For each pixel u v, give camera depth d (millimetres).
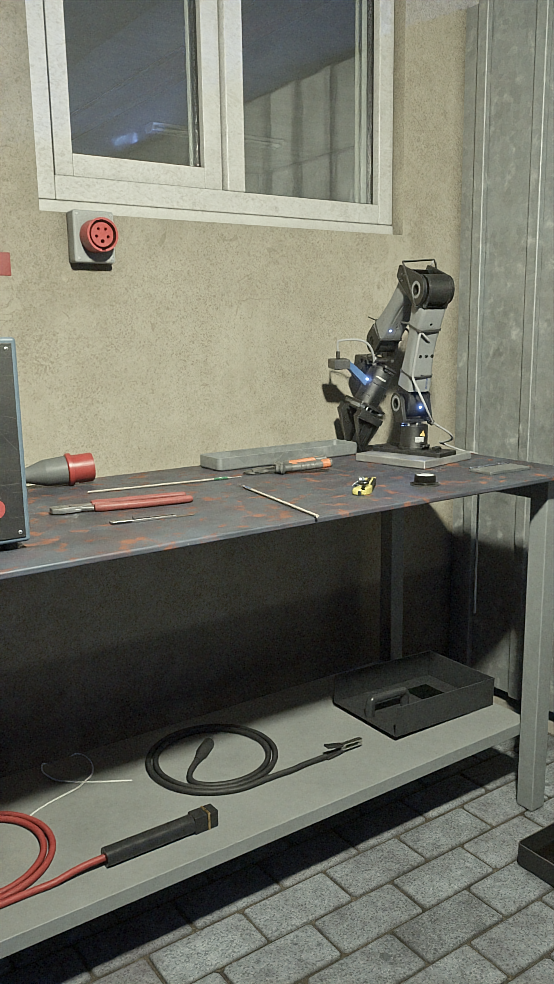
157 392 1881
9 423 1133
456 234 2335
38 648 1813
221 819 1549
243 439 2033
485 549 2413
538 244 2114
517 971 1438
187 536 1239
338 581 2282
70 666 1863
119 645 1925
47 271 1698
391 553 2195
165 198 1863
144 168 1845
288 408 2096
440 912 1581
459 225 2336
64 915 1302
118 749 1816
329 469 1813
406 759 1754
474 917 1566
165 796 1629
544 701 1863
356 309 2172
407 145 2185
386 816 1898
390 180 2221
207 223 1888
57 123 1722
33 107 1671
